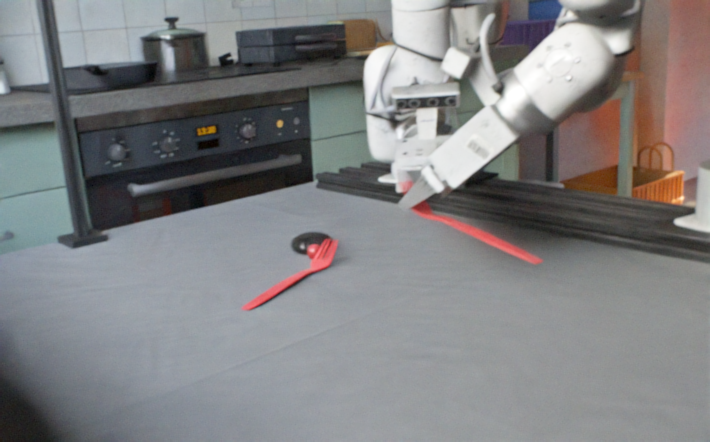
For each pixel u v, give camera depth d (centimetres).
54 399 70.5
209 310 90.0
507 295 88.2
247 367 74.3
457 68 81.0
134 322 87.9
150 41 203.0
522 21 307.5
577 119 366.5
